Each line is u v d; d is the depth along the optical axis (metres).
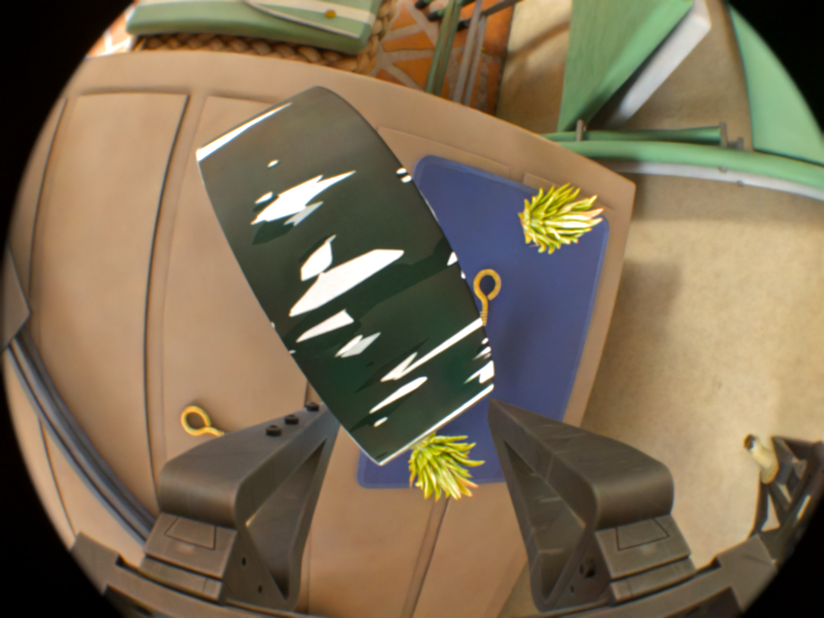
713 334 0.343
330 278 0.089
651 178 0.436
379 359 0.097
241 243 0.085
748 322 0.303
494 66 0.801
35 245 0.147
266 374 0.224
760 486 0.232
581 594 0.065
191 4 0.255
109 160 0.160
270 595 0.072
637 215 0.458
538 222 0.231
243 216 0.086
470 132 0.241
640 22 0.187
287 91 0.195
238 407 0.221
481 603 0.347
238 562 0.060
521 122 0.728
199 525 0.062
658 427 0.391
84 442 0.174
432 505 0.289
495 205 0.251
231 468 0.071
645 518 0.066
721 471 0.301
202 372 0.209
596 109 0.351
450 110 0.233
